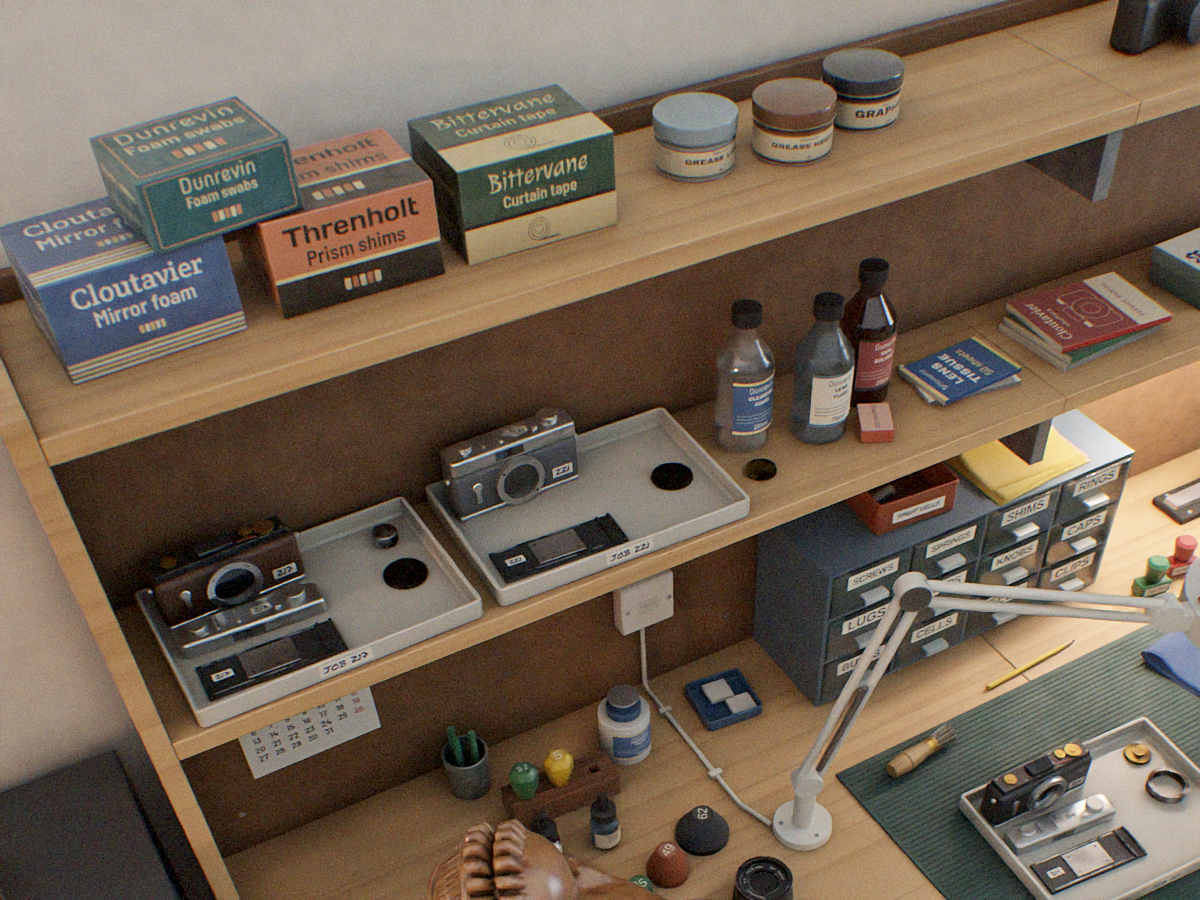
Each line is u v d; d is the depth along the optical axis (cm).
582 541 129.1
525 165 100.9
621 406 139.6
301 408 121.0
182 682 115.9
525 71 112.3
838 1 122.6
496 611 124.1
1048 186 149.2
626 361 136.0
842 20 124.1
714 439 140.7
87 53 95.4
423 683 152.1
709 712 168.0
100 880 123.6
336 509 130.3
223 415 117.6
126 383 94.9
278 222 94.6
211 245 93.6
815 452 138.8
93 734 135.7
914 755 159.6
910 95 122.5
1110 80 123.7
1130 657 172.6
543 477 132.8
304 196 96.7
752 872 146.3
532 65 112.2
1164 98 121.8
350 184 97.7
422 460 131.5
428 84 109.0
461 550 129.2
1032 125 118.1
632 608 157.7
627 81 117.5
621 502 133.5
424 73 108.2
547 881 111.3
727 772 161.9
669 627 167.2
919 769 161.2
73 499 115.8
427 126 103.6
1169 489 195.3
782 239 135.6
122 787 130.9
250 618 121.2
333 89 105.5
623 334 133.5
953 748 163.2
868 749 163.8
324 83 104.9
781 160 113.7
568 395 135.2
